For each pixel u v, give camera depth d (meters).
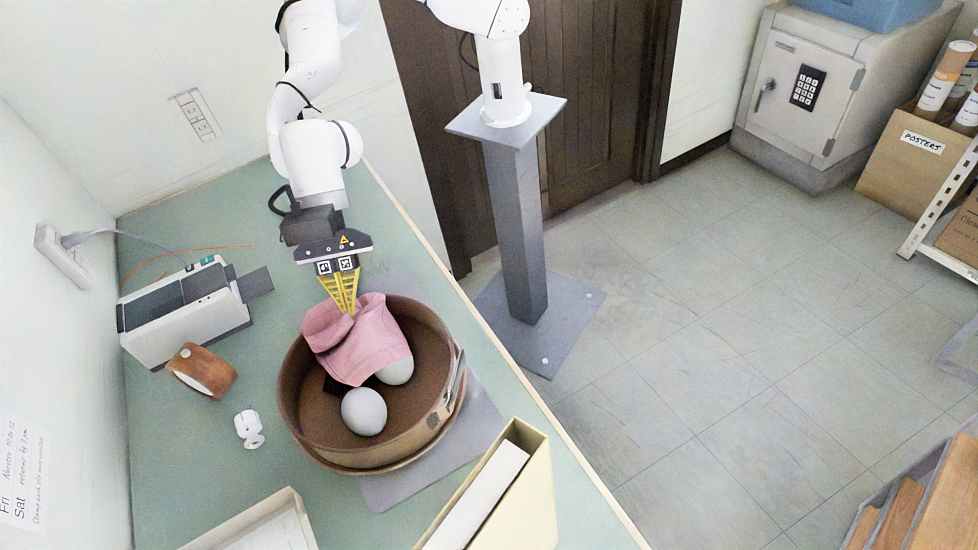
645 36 1.771
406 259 1.002
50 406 0.710
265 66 1.219
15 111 1.042
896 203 1.891
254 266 1.057
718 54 1.935
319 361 0.807
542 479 0.449
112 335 0.978
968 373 1.460
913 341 1.575
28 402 0.672
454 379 0.742
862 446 1.402
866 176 1.942
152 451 0.810
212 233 1.150
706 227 2.006
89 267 0.969
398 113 1.463
